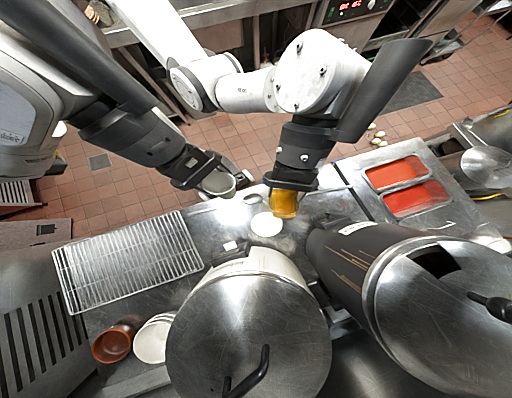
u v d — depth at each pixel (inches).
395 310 7.72
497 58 71.37
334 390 12.14
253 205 22.95
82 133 5.27
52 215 55.94
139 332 16.58
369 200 23.18
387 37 51.21
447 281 7.63
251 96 7.71
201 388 9.89
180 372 10.36
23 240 42.91
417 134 63.20
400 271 8.24
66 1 7.82
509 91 67.71
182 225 22.31
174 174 8.53
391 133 63.24
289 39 50.10
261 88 6.96
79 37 3.68
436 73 69.49
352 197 23.26
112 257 20.20
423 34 54.07
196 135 62.69
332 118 6.02
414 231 10.83
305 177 9.47
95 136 5.25
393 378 11.76
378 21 42.67
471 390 6.93
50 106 3.96
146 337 17.29
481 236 22.17
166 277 20.90
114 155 60.75
